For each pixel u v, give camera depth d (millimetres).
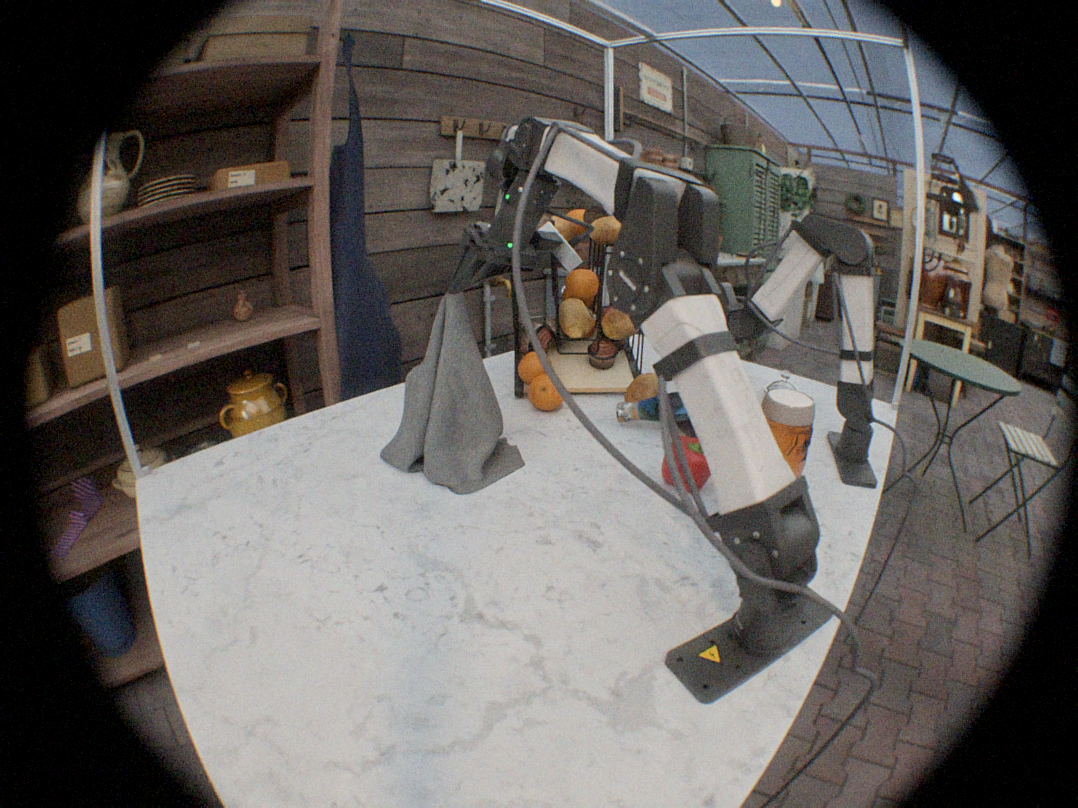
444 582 503
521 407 961
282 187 892
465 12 1407
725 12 2426
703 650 398
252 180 916
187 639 355
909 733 752
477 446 714
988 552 1345
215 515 570
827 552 530
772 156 4425
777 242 716
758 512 356
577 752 312
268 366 1367
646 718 341
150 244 923
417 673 382
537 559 546
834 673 1042
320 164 948
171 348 915
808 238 667
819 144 6417
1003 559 1273
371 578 498
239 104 943
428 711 343
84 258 746
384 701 347
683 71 2659
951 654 949
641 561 541
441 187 1612
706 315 404
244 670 343
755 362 3771
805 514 375
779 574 347
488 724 336
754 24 2511
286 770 254
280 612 427
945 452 2240
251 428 1106
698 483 649
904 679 935
